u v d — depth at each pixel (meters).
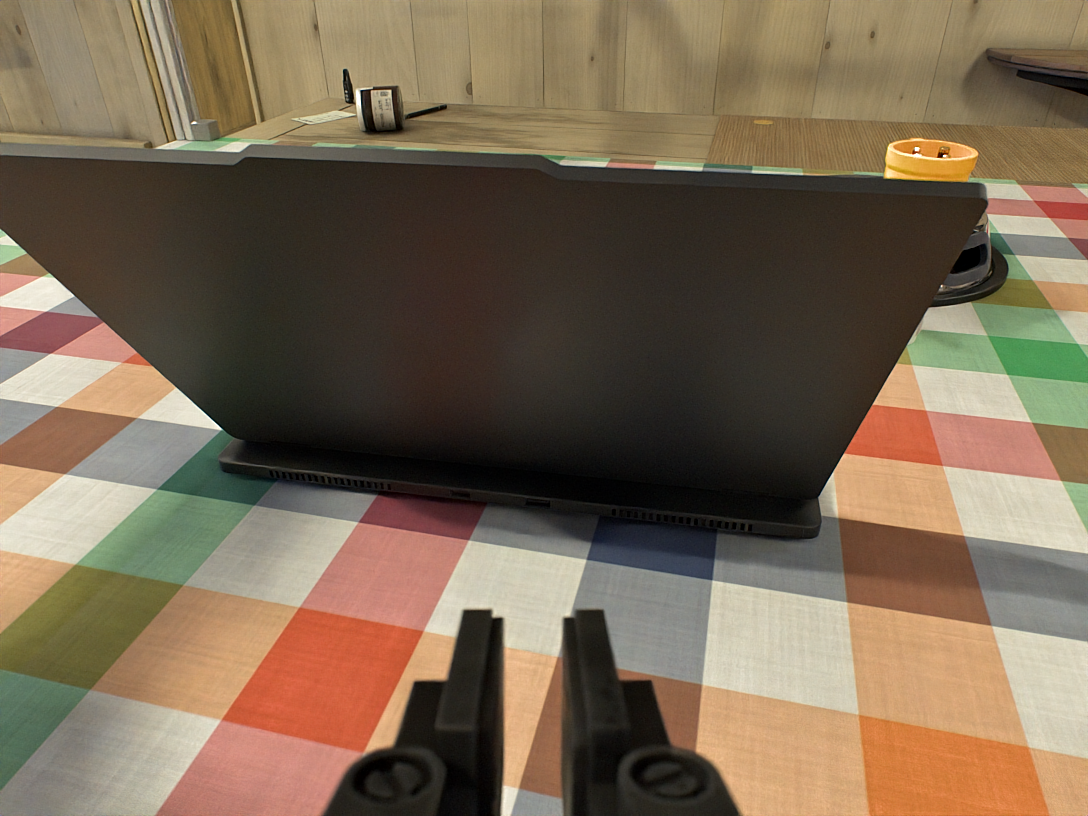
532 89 2.361
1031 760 0.301
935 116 2.120
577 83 2.318
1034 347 0.589
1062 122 2.052
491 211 0.242
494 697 0.104
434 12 2.316
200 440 0.493
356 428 0.420
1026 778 0.294
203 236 0.279
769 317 0.269
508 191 0.233
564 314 0.288
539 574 0.389
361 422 0.411
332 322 0.320
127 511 0.433
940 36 2.020
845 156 1.351
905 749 0.305
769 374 0.303
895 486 0.446
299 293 0.304
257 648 0.351
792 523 0.397
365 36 2.407
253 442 0.464
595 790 0.095
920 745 0.306
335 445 0.448
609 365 0.316
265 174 0.243
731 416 0.340
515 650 0.348
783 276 0.248
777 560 0.396
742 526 0.407
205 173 0.247
